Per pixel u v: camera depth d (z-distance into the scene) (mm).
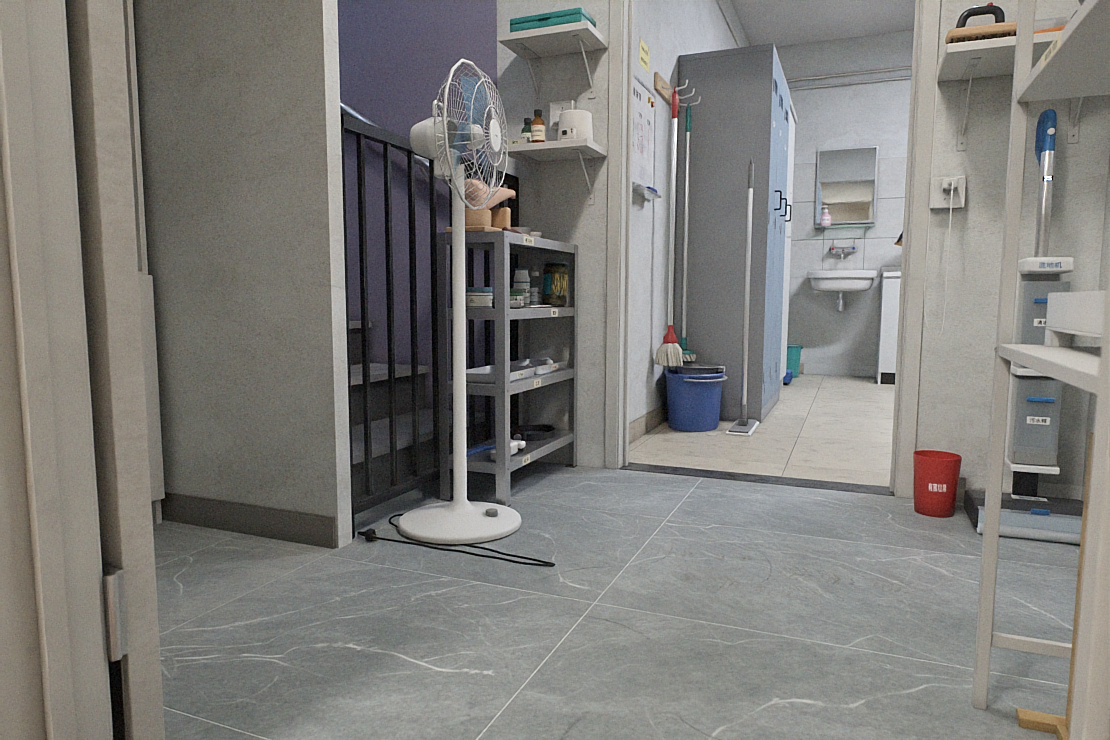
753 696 1106
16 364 707
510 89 2591
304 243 1703
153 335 1879
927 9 2062
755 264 3468
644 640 1286
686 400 3267
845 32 5367
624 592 1495
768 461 2702
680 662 1209
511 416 2683
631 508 2092
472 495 2225
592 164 2495
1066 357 782
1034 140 2002
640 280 3083
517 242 2092
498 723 1034
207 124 1783
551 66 2523
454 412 1892
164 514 1964
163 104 1833
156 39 1821
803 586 1529
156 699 872
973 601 1456
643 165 3004
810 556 1708
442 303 2104
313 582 1542
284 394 1771
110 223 795
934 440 2171
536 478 2436
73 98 787
